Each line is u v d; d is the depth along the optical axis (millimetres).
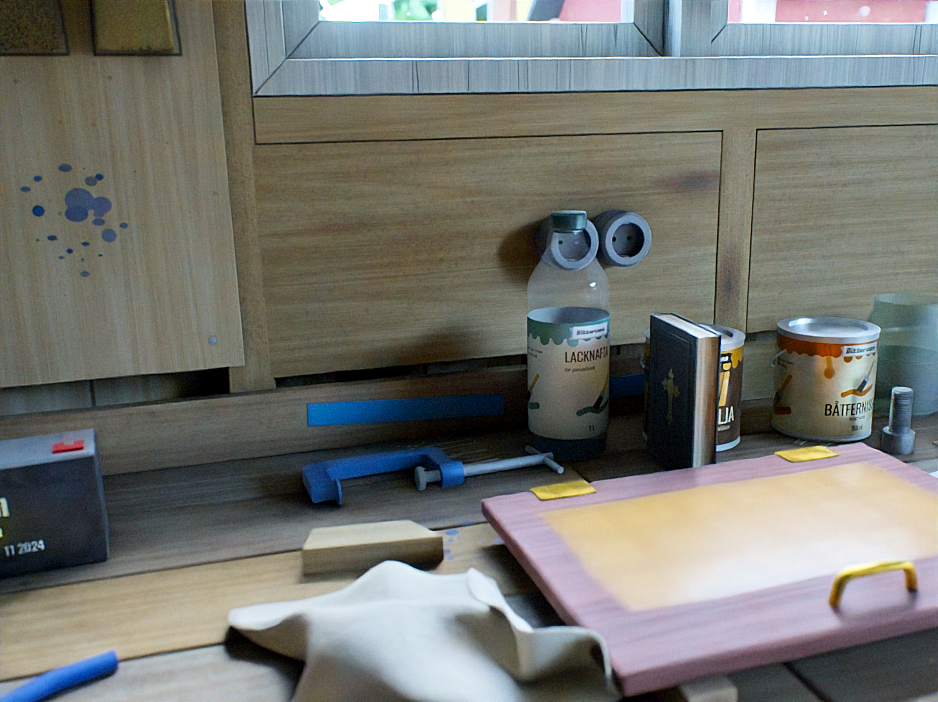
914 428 976
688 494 725
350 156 913
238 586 671
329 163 909
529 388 915
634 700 527
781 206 1063
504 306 996
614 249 992
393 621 529
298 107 888
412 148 928
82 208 841
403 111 917
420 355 983
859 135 1070
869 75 1056
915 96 1078
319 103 893
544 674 529
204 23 835
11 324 849
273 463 920
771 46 1072
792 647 521
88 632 615
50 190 832
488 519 711
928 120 1091
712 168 1027
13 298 845
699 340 789
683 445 825
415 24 953
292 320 935
